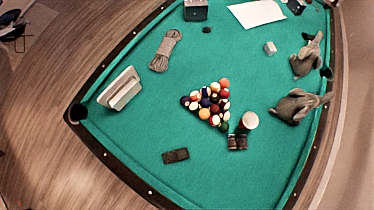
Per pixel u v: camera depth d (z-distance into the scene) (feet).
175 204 2.013
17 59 6.153
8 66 6.171
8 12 5.948
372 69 3.354
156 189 2.077
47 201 4.062
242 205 2.095
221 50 2.870
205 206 2.112
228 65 2.773
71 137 4.843
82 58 5.816
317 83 2.678
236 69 2.749
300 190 1.991
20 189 4.064
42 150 4.667
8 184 4.042
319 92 2.607
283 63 2.801
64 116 2.406
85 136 2.298
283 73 2.733
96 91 2.657
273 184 2.167
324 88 2.503
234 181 2.213
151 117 2.516
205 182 2.221
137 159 2.327
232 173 2.249
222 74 2.720
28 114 5.120
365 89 3.640
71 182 4.369
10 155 4.505
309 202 4.027
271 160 2.283
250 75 2.715
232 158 2.316
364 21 4.069
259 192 2.143
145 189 2.076
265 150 2.334
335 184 3.431
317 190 4.090
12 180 4.141
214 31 3.014
